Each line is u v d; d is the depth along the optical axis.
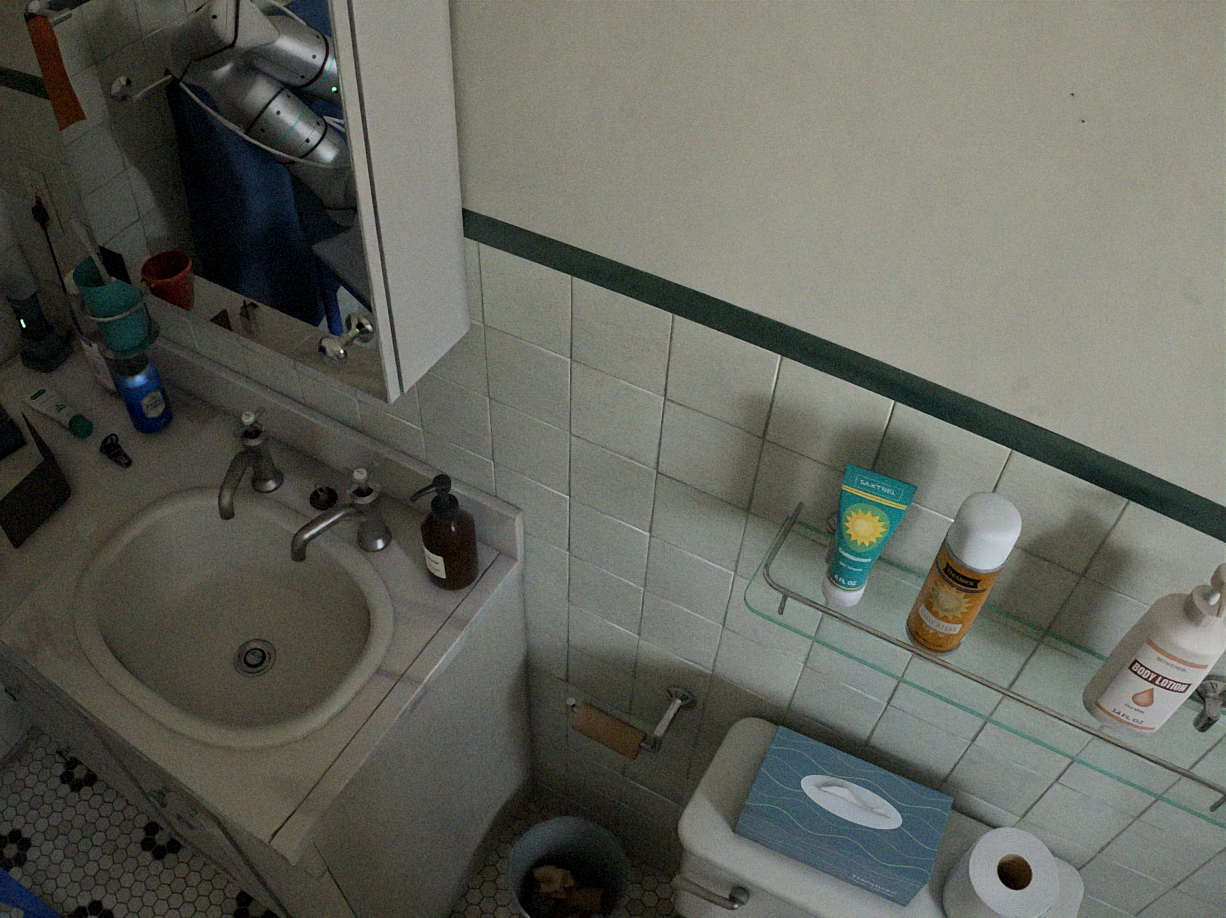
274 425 1.437
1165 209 0.620
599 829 1.681
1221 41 0.528
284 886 1.425
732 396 0.953
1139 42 0.558
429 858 1.503
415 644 1.236
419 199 0.898
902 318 0.801
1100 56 0.578
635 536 1.186
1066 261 0.688
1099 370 0.730
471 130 0.905
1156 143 0.594
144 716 1.151
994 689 0.831
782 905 1.179
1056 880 1.028
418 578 1.303
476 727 1.456
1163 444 0.739
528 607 1.437
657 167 0.828
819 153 0.740
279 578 1.436
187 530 1.397
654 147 0.816
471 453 1.251
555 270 0.965
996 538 0.767
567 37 0.784
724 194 0.812
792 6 0.670
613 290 0.941
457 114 0.900
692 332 0.926
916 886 1.060
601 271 0.933
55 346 1.555
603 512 1.187
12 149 1.369
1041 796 1.111
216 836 1.404
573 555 1.286
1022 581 0.908
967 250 0.727
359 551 1.330
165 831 1.788
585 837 1.723
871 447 0.903
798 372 0.890
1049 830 1.144
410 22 0.775
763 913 1.231
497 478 1.257
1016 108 0.633
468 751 1.467
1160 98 0.573
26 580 1.277
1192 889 1.072
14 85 1.247
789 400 0.918
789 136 0.744
